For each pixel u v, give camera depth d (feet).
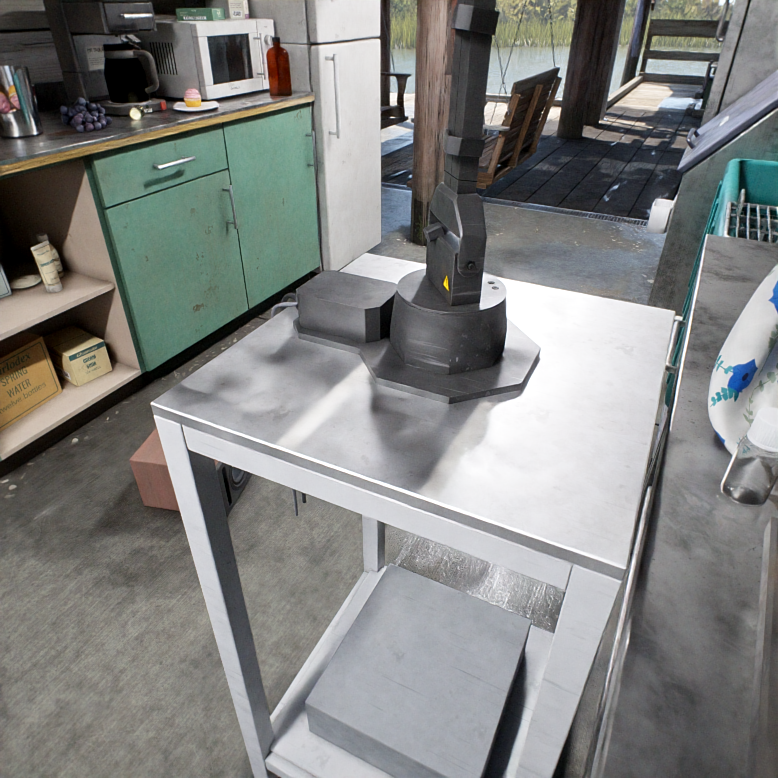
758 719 1.035
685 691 1.298
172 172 6.589
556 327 2.455
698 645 1.391
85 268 6.520
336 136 8.985
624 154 18.208
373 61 9.352
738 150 6.691
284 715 3.523
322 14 7.926
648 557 1.609
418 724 3.163
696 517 1.733
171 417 1.981
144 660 4.327
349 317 2.252
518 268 10.561
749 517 1.733
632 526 1.536
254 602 4.747
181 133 6.557
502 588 4.866
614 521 1.551
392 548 5.215
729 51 8.477
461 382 2.051
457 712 3.217
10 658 4.333
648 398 2.025
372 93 9.577
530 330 2.433
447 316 1.985
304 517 5.521
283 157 8.251
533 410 1.964
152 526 5.421
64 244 6.481
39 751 3.799
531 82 12.798
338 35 8.363
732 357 2.024
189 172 6.808
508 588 4.866
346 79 8.823
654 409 1.971
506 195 14.410
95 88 6.799
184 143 6.632
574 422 1.910
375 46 9.289
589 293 9.677
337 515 5.544
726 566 1.584
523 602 4.754
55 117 6.612
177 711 4.019
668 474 1.889
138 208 6.310
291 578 4.944
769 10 8.045
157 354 7.111
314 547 5.222
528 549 1.551
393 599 3.820
